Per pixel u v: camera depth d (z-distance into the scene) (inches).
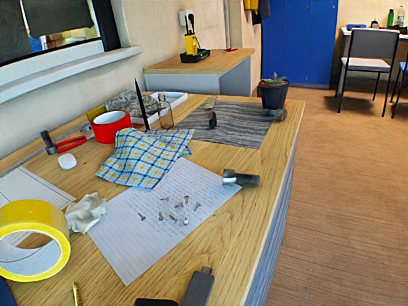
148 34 43.32
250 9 88.92
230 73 56.53
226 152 19.96
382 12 98.97
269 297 35.03
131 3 37.99
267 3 94.35
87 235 13.55
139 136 20.86
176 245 12.42
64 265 11.43
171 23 49.02
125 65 39.61
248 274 10.58
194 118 27.07
